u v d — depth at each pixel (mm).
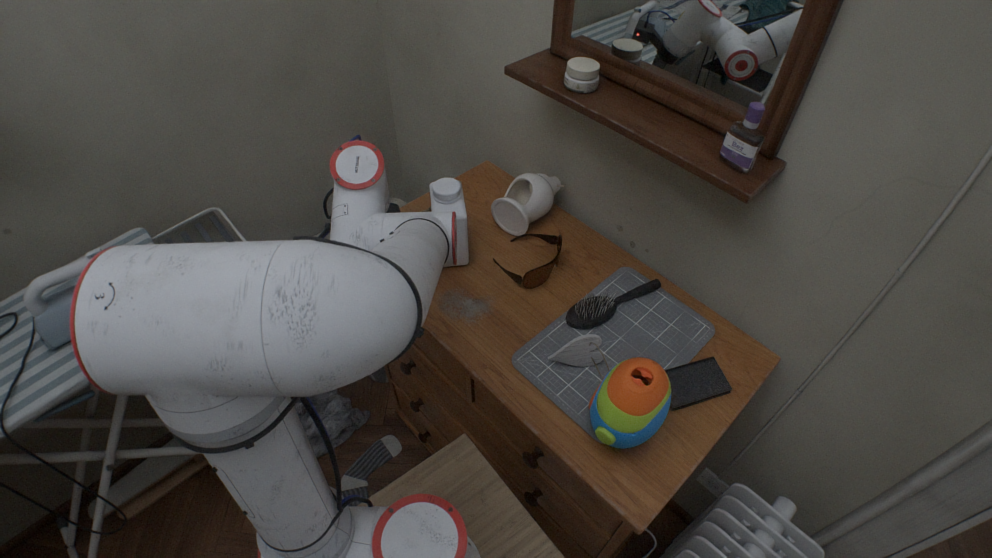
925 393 791
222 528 1567
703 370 930
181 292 325
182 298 323
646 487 804
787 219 839
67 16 906
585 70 876
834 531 1082
